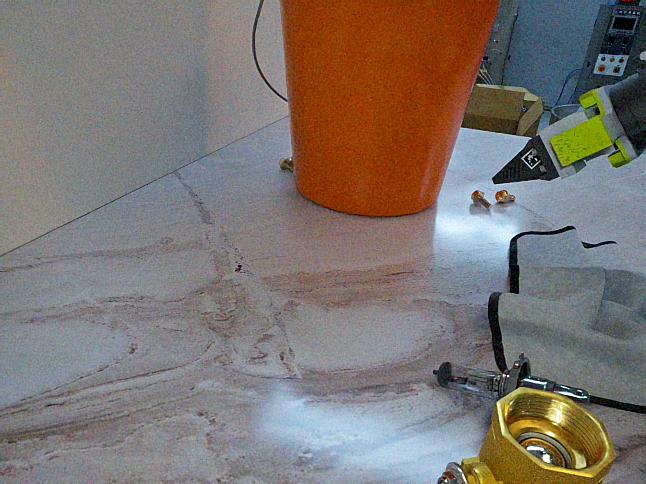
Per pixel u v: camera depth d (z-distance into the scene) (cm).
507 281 45.6
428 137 51.7
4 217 43.6
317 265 46.1
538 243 50.8
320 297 41.4
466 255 49.6
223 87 72.5
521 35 504.5
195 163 69.0
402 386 32.7
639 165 81.2
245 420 29.4
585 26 482.3
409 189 54.8
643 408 32.0
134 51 54.0
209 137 71.9
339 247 49.5
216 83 70.6
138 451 27.0
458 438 29.2
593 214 61.2
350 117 50.0
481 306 41.7
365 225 54.4
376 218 56.2
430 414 30.7
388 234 52.8
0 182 42.5
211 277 43.1
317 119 52.1
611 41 415.0
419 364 34.7
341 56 47.1
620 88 36.8
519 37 505.9
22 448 26.8
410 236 52.7
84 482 25.2
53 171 47.5
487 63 425.2
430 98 49.0
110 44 50.6
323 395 31.6
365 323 38.6
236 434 28.4
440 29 45.2
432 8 43.9
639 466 28.2
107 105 52.1
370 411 30.6
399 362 34.8
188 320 37.6
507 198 61.8
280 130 86.9
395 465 27.2
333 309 40.0
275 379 32.6
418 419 30.3
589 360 34.9
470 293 43.4
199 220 53.0
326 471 26.6
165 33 58.1
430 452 28.2
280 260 46.5
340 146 52.1
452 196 63.7
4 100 41.2
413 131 50.6
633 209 63.5
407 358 35.2
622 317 36.1
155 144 60.8
